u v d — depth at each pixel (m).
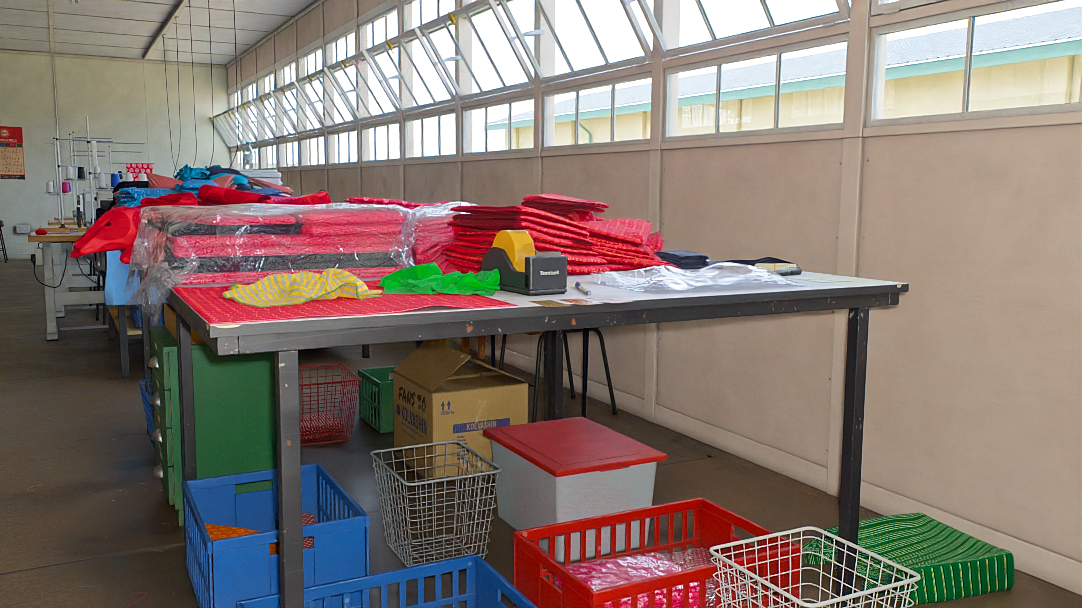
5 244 13.417
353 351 6.202
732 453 3.848
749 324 3.726
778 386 3.593
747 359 3.748
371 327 1.531
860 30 3.122
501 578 2.149
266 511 2.777
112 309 6.233
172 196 3.073
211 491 2.695
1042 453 2.638
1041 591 2.576
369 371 4.410
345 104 8.362
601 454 2.798
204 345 2.971
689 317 1.834
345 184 8.911
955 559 2.639
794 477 3.524
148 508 3.180
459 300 1.716
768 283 2.072
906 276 3.022
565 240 2.228
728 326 3.845
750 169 3.672
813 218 3.379
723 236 3.843
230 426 3.042
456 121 6.309
